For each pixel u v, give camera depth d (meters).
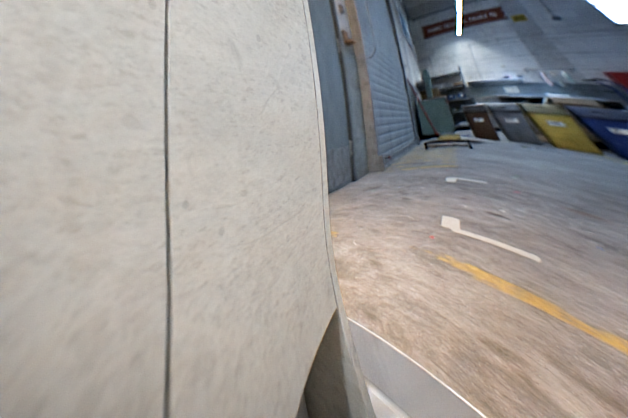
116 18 0.222
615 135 3.809
